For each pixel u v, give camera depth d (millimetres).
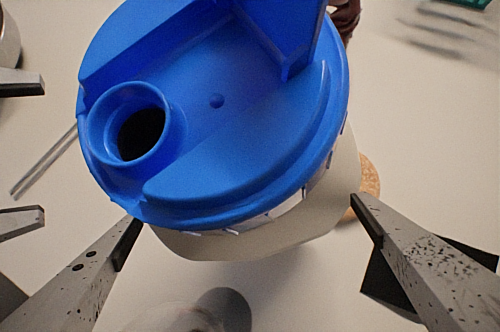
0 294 1239
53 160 467
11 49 472
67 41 518
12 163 482
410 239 108
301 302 371
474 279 88
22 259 443
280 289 378
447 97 396
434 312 86
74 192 453
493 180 366
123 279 412
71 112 485
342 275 370
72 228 441
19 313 95
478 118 384
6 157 486
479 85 392
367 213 129
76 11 529
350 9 351
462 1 414
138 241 420
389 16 433
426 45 415
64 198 453
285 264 383
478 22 410
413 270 95
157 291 401
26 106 502
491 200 362
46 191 461
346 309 361
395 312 352
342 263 373
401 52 419
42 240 444
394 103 405
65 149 470
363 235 376
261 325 372
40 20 538
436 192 373
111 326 401
